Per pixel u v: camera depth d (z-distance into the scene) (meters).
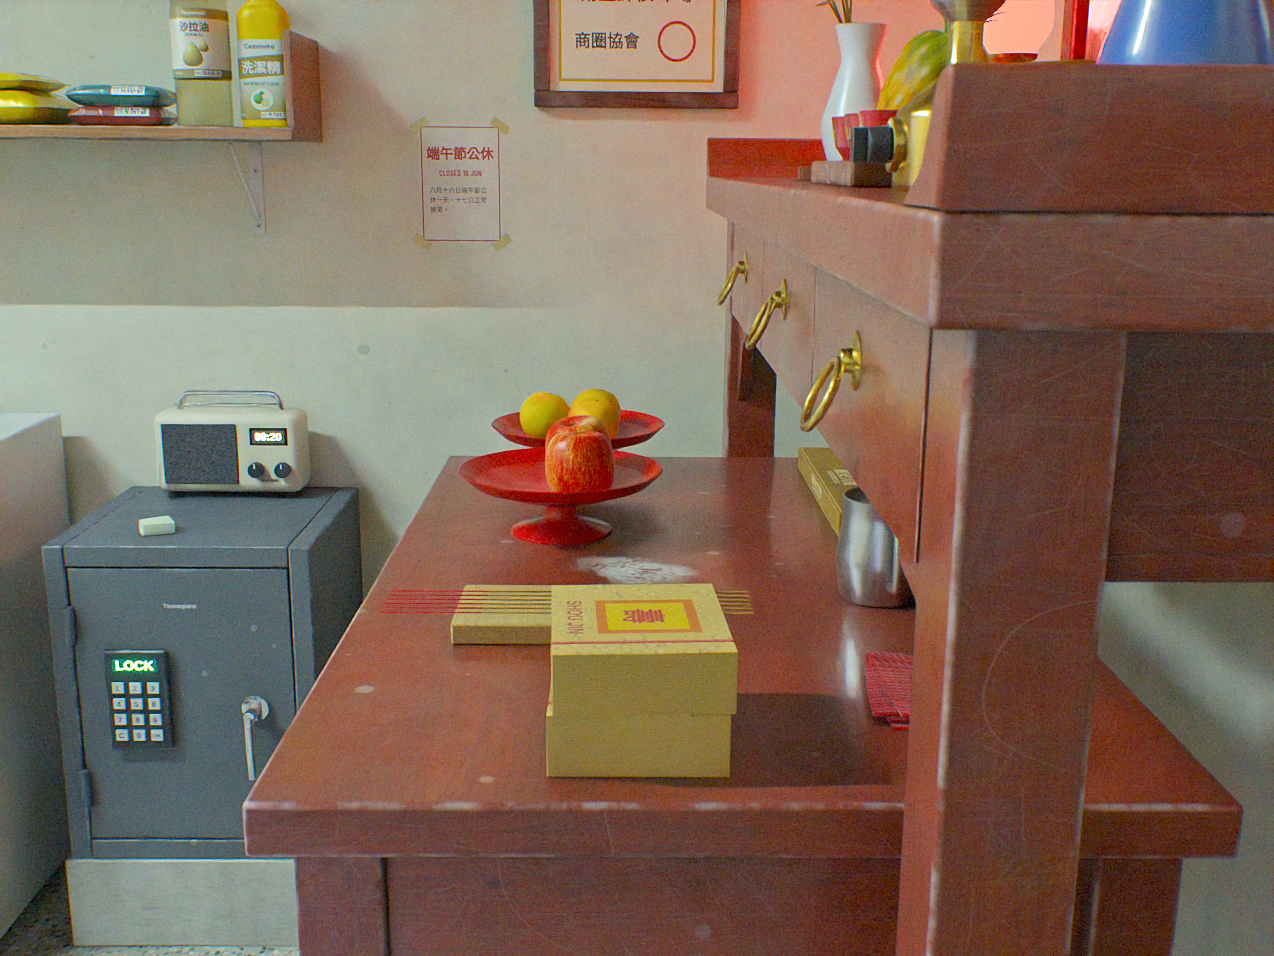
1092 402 0.619
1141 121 0.535
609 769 0.909
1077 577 0.639
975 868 0.674
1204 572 0.718
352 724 0.992
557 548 1.449
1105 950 0.928
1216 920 1.522
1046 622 0.644
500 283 2.404
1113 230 0.552
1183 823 0.879
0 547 2.185
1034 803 0.666
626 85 2.317
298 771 0.915
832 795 0.886
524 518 1.570
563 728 0.901
